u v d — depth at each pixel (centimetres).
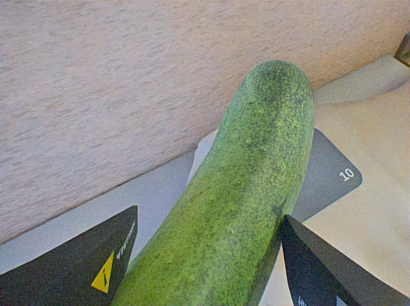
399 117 31.1
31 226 32.9
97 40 23.1
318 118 29.2
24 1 18.5
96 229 7.6
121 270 8.3
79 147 29.3
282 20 34.0
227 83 36.0
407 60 59.2
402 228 22.8
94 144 30.2
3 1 17.9
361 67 53.8
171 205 35.0
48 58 21.8
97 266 6.9
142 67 27.3
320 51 43.2
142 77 28.1
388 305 5.5
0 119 22.7
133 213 9.1
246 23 31.1
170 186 36.6
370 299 5.6
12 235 32.0
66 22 20.9
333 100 47.8
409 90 35.9
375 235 21.8
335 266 6.8
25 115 23.8
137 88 28.6
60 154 28.5
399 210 23.0
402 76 52.6
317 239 8.2
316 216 22.2
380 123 29.8
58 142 27.4
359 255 20.8
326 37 41.6
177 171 38.1
